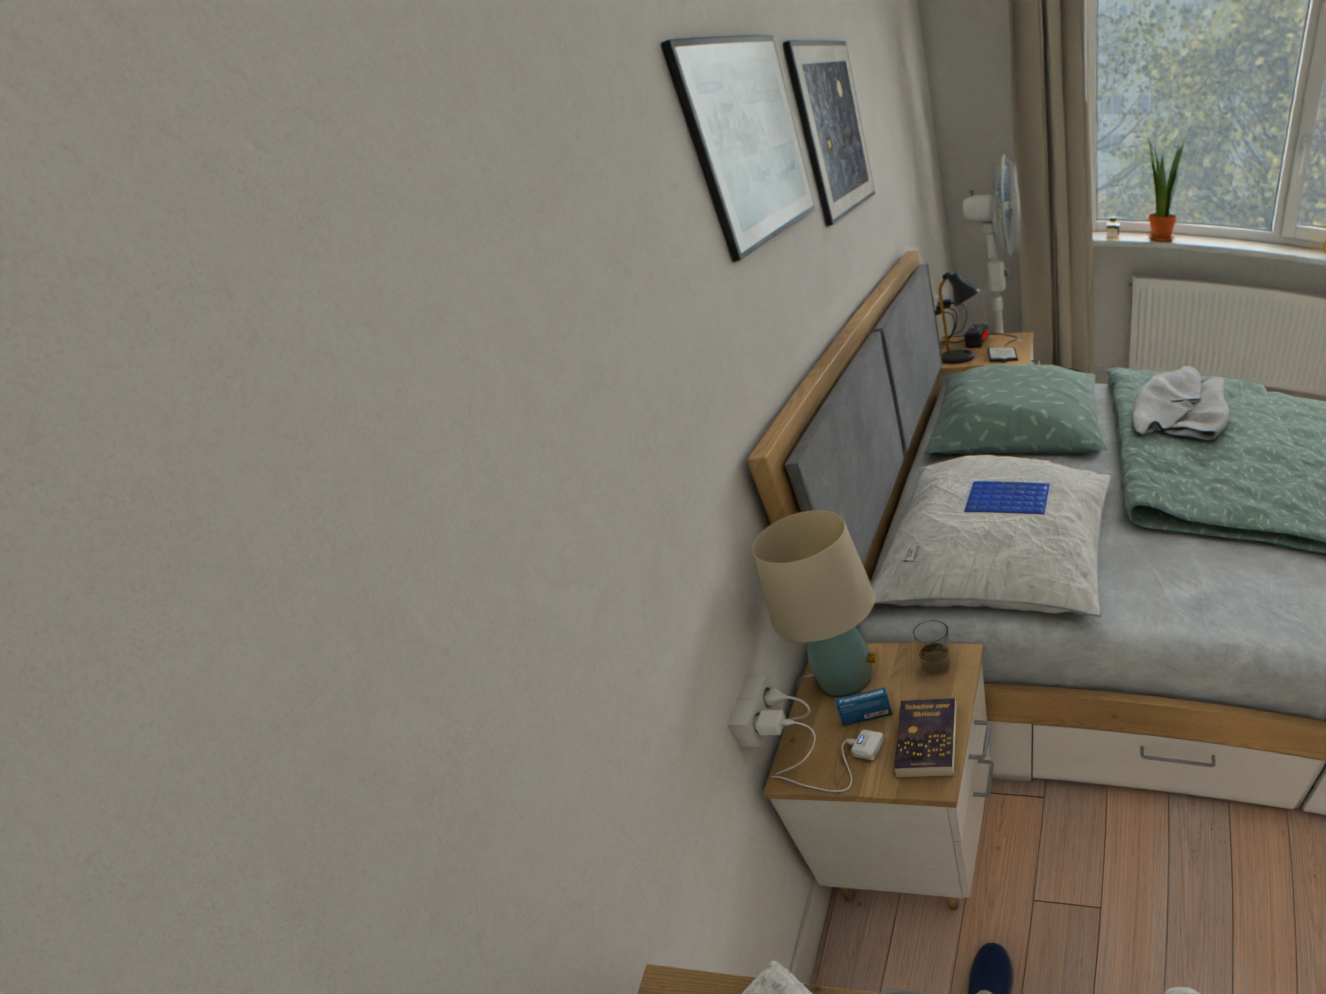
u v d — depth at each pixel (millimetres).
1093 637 1328
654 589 847
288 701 387
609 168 450
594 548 704
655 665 895
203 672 309
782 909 1522
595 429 631
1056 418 1506
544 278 457
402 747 515
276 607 351
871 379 1233
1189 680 1354
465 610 545
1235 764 1530
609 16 326
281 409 286
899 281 1357
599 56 348
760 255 811
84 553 201
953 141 1519
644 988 863
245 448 275
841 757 1269
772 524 1024
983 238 1936
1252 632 1257
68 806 236
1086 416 1533
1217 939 1575
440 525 479
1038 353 2299
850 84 825
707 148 556
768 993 760
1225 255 1745
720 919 1233
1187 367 1534
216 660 316
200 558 277
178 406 217
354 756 465
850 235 1109
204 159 150
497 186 347
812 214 918
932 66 1235
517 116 318
